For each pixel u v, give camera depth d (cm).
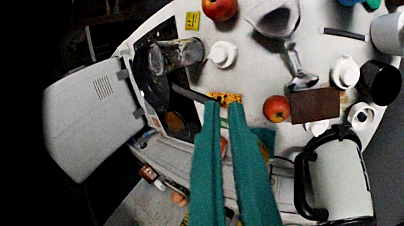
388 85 11.1
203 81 31.8
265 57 23.2
